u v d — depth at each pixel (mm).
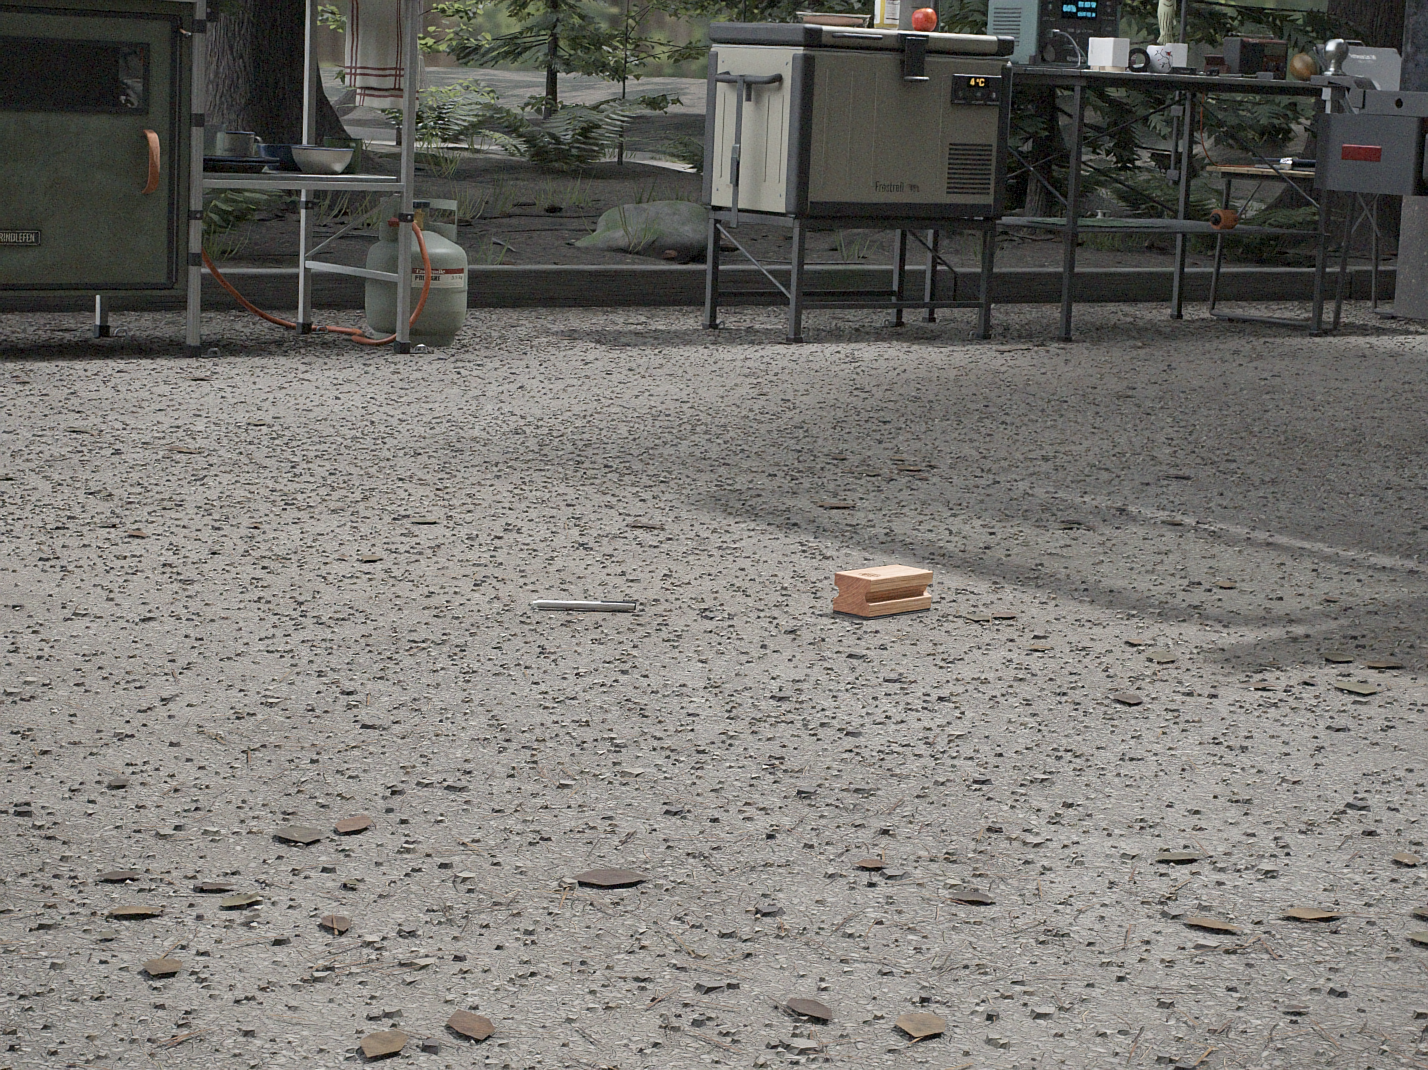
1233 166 9081
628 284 8519
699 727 3057
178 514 4312
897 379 6786
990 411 6199
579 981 2184
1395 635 3777
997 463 5338
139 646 3341
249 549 4034
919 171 7747
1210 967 2293
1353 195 8635
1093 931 2377
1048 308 9249
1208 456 5580
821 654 3478
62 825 2556
